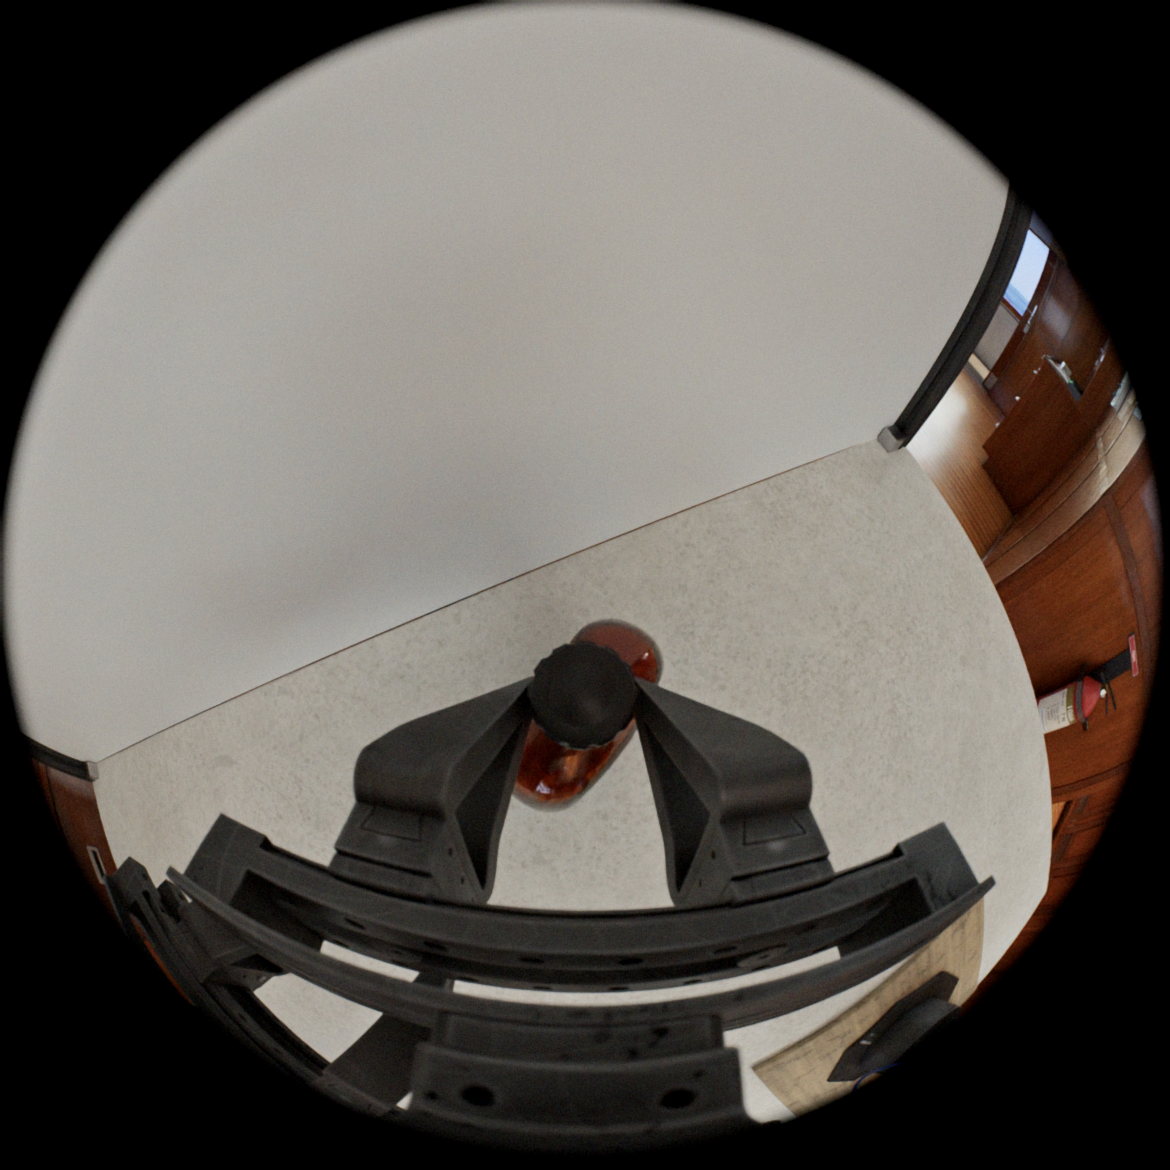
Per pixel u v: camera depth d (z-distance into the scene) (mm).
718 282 168
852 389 314
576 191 105
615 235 129
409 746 73
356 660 329
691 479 345
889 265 172
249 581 201
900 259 166
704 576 365
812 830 57
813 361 256
